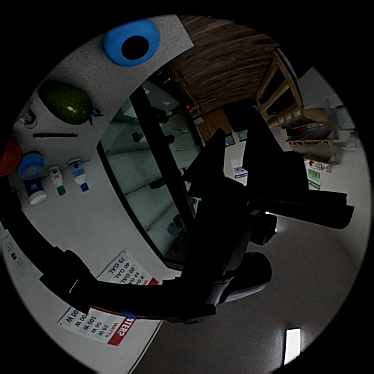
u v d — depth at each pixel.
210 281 0.069
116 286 0.121
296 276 0.643
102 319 0.228
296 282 0.588
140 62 0.064
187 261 0.090
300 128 0.761
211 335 0.558
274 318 0.428
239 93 1.204
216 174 0.121
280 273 0.821
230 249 0.066
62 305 0.122
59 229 0.231
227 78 0.782
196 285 0.074
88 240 0.337
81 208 0.334
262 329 0.398
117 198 0.513
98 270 0.334
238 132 2.192
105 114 0.182
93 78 0.063
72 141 0.180
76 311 0.156
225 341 0.447
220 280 0.068
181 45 0.058
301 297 0.411
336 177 0.460
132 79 0.115
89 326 0.158
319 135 0.545
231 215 0.064
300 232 1.067
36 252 0.057
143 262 0.574
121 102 0.173
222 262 0.067
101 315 0.237
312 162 0.860
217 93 1.189
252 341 0.335
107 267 0.375
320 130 0.484
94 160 0.401
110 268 0.386
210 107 1.723
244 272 0.082
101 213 0.420
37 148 0.082
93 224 0.375
